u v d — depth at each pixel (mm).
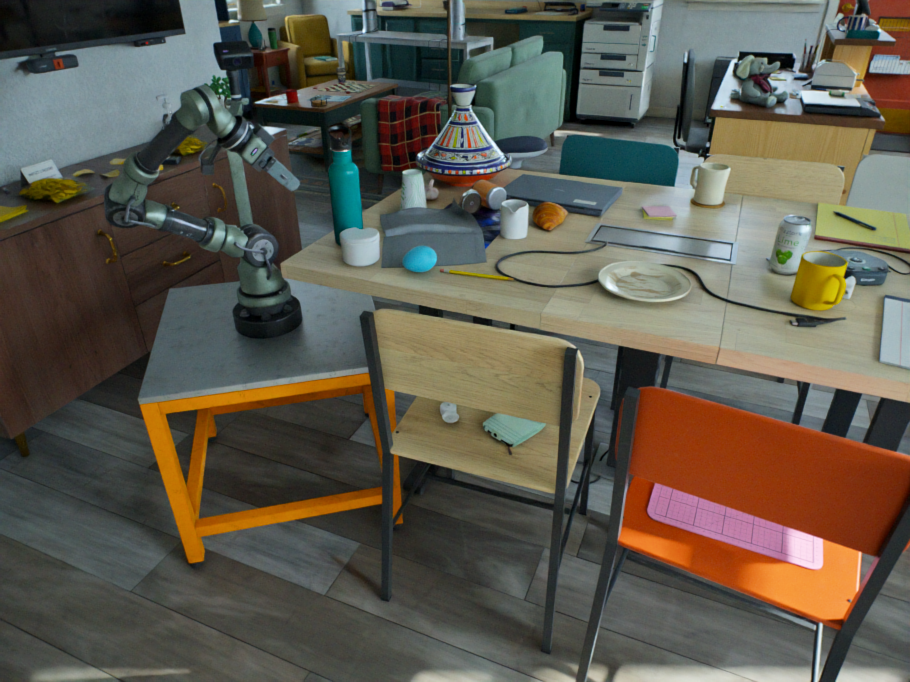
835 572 1113
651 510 1236
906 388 1097
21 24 2038
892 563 906
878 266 1415
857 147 2828
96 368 2158
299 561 1700
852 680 1413
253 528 1799
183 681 1420
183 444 2110
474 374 1204
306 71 6536
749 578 1103
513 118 4113
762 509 994
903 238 1627
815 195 2032
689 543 1170
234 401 1467
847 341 1210
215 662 1458
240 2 6075
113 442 2121
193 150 2450
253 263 1554
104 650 1485
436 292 1396
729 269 1488
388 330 1214
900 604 1577
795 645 1485
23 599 1604
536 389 1172
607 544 1192
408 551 1727
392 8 6283
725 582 1099
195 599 1601
